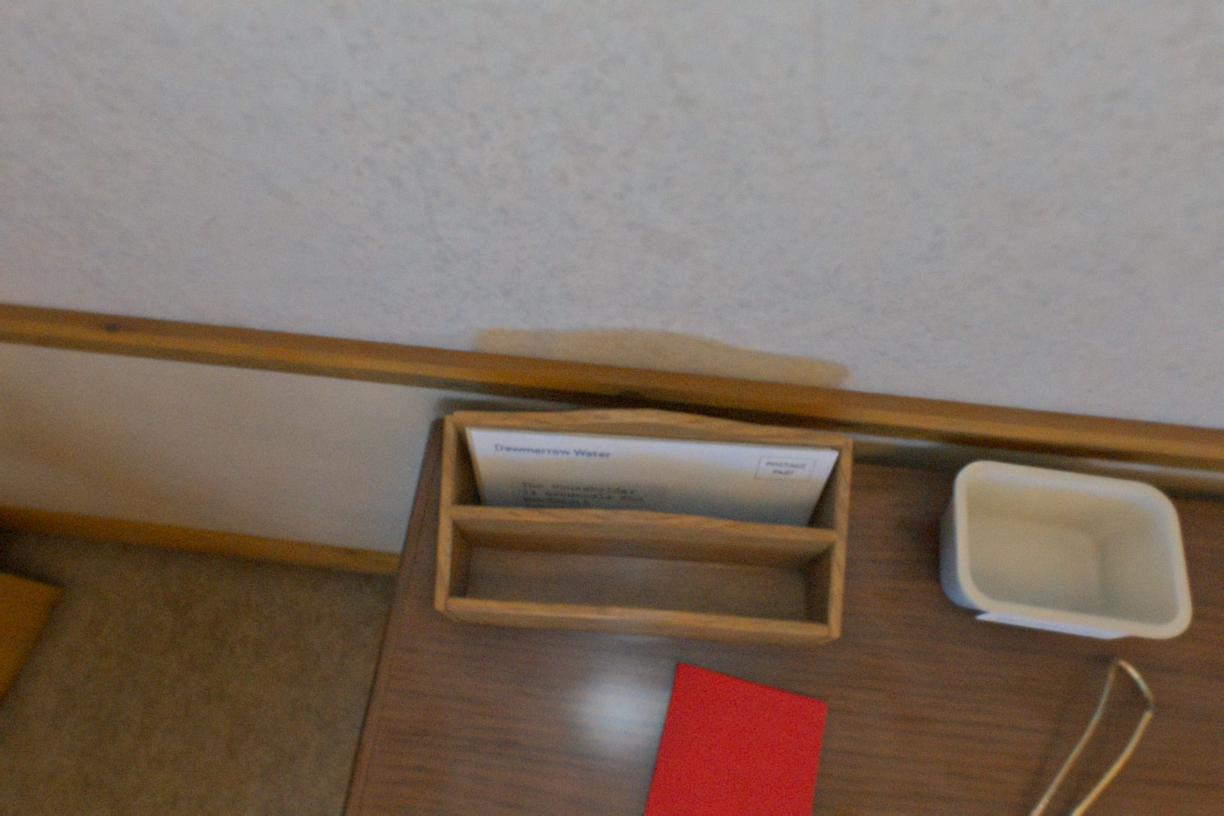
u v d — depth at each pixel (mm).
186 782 1232
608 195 338
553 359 499
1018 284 361
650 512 426
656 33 256
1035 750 471
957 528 462
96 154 356
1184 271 337
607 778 469
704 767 461
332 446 734
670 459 446
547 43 266
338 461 780
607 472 462
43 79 314
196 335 511
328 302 464
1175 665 490
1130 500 479
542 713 484
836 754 472
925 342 421
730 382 490
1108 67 247
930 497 538
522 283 416
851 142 291
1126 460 511
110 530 1299
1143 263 335
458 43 270
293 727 1263
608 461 453
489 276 413
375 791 468
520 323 458
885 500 537
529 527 452
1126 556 488
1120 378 431
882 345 429
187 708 1277
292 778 1232
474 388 534
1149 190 295
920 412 480
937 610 506
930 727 477
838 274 371
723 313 419
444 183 344
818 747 465
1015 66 251
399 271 420
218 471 880
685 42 258
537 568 512
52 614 1344
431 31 267
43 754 1252
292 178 354
